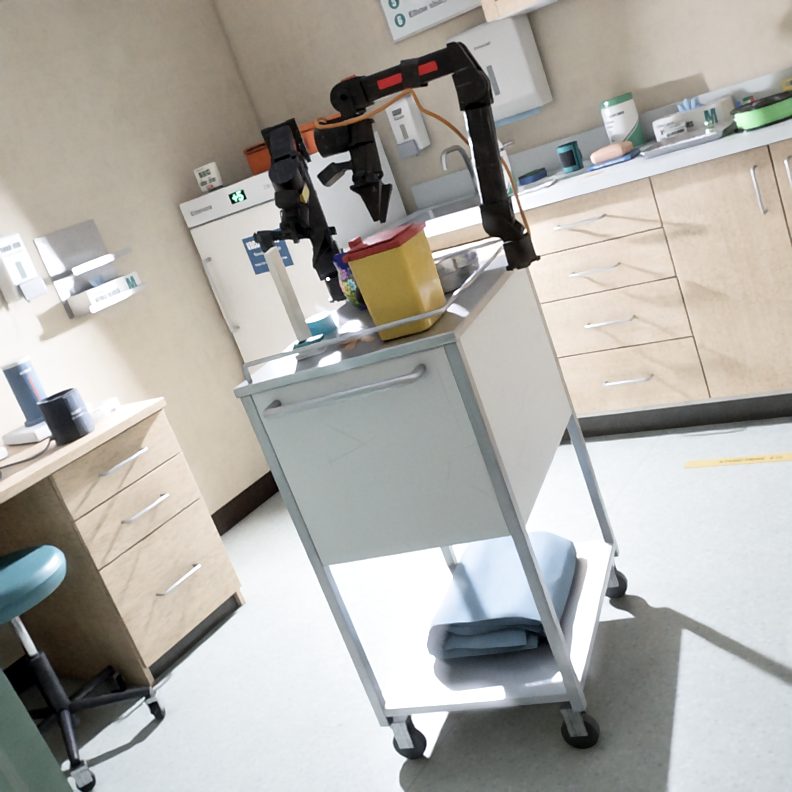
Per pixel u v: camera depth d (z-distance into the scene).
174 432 3.641
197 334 3.789
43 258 3.272
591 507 2.854
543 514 2.925
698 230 2.797
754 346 2.855
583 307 3.105
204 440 3.754
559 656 1.774
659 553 2.463
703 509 2.600
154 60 3.775
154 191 3.700
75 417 2.692
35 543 2.760
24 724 1.141
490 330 1.786
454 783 1.901
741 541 2.377
